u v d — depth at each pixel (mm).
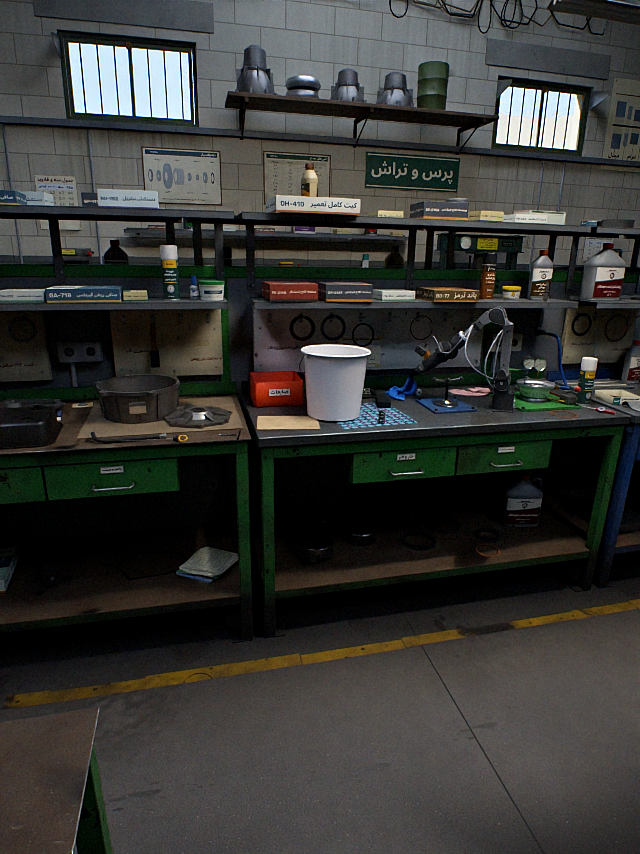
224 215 2053
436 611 2385
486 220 2354
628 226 2500
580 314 2708
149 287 2263
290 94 4033
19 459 1745
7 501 1781
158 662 2053
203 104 4210
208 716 1818
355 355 2007
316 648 2147
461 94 4645
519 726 1802
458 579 2625
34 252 4250
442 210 2265
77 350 2222
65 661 2043
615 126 5055
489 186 4958
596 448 3098
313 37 4244
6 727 827
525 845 1429
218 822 1475
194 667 2033
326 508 2796
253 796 1550
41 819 693
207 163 4342
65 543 2448
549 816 1506
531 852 1412
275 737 1745
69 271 2168
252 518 2651
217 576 2211
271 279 2372
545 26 4631
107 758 1654
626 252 5511
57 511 2465
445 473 2158
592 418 2230
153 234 4417
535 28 4617
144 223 4375
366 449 2035
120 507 2531
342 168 4606
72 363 2260
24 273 2131
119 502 2522
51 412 1907
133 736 1734
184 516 2622
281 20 4155
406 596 2487
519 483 2642
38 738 810
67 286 2087
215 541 2497
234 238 4576
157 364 2290
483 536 2592
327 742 1731
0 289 2132
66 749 794
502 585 2583
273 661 2072
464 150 4753
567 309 2748
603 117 5009
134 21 3927
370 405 2333
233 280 2335
